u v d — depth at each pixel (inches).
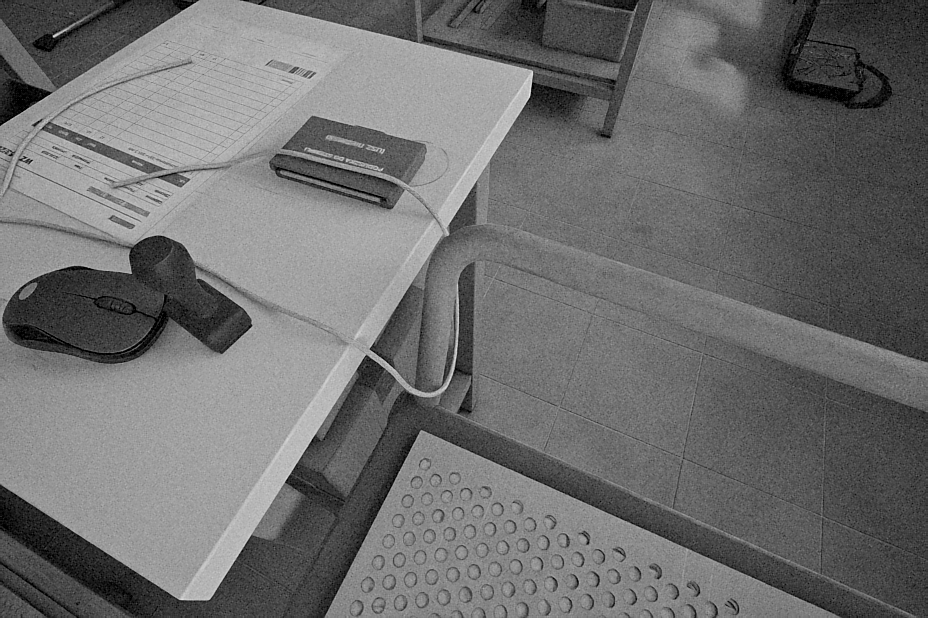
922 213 59.85
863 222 59.09
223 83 17.97
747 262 55.74
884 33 84.07
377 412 25.84
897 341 49.72
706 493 41.51
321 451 22.46
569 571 12.81
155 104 17.26
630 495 14.12
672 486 41.88
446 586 12.64
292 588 37.82
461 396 37.15
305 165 14.45
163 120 16.73
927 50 80.87
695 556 12.98
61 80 78.11
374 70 18.43
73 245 13.57
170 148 15.88
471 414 45.71
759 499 41.20
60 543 39.76
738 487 41.77
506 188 63.01
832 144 67.42
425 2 91.94
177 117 16.82
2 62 32.17
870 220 59.26
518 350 49.52
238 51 19.23
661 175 64.15
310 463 22.19
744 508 40.81
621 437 44.34
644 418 45.34
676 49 81.75
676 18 87.64
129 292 11.31
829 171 64.30
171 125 16.57
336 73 18.34
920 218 59.37
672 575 12.74
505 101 17.23
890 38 83.13
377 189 13.84
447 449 14.67
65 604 33.68
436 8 90.57
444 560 13.05
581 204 61.25
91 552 39.37
